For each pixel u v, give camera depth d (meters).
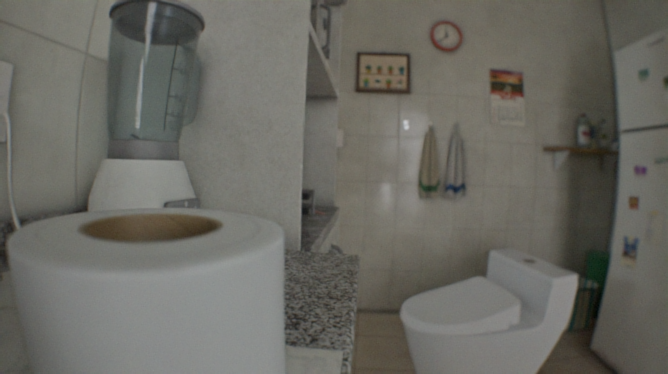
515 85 1.870
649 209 0.958
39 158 0.369
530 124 1.871
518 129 1.881
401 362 1.404
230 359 0.109
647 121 0.976
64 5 0.372
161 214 0.188
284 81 0.505
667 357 0.708
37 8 0.321
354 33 1.981
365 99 1.983
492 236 1.914
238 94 0.514
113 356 0.082
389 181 1.979
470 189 1.925
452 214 1.941
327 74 0.790
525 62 1.862
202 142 0.523
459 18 1.904
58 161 0.409
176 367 0.093
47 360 0.078
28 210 0.348
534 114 1.866
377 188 1.988
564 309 1.026
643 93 0.988
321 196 1.075
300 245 0.519
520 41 1.861
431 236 1.958
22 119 0.331
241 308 0.115
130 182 0.338
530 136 1.873
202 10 0.519
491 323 1.034
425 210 1.959
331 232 0.824
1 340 0.136
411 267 1.975
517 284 1.226
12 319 0.164
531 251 1.885
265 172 0.511
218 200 0.521
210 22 0.518
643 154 1.008
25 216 0.341
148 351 0.087
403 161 1.967
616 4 1.606
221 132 0.518
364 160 1.992
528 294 1.143
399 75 1.938
